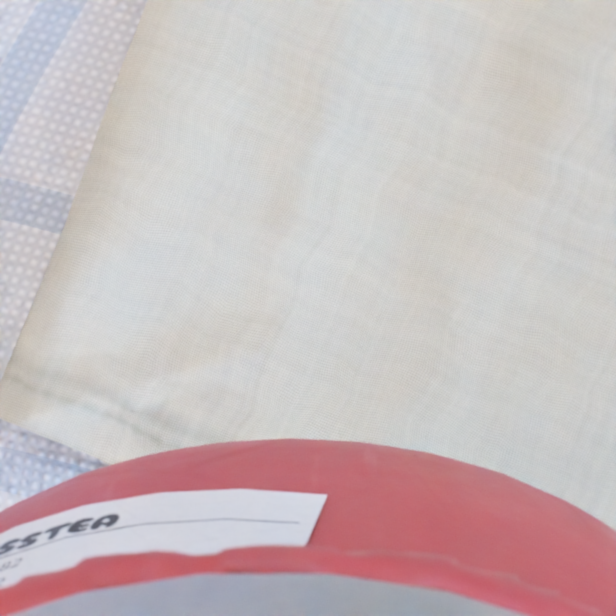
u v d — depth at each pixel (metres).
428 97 0.243
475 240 0.241
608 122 0.242
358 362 0.239
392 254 0.241
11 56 0.247
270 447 0.139
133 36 0.248
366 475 0.133
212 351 0.239
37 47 0.247
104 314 0.235
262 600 0.086
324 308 0.240
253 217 0.241
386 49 0.244
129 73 0.240
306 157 0.242
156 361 0.238
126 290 0.236
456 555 0.122
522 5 0.244
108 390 0.236
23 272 0.245
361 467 0.134
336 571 0.091
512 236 0.241
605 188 0.241
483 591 0.091
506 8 0.244
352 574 0.091
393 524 0.125
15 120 0.247
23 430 0.243
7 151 0.247
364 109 0.243
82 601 0.089
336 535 0.122
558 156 0.242
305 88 0.243
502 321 0.239
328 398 0.239
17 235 0.246
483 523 0.128
